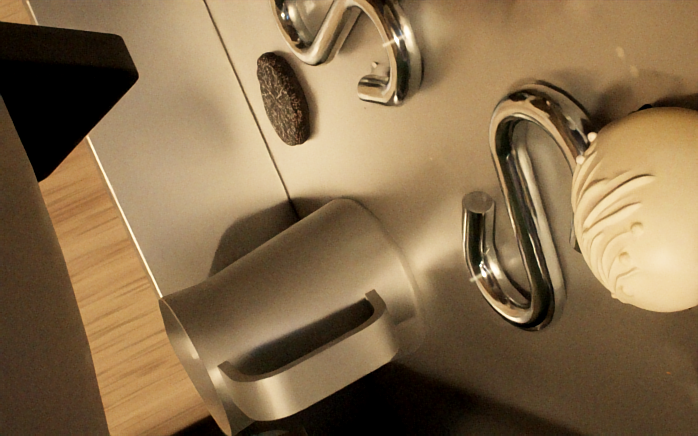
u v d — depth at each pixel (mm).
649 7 199
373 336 354
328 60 353
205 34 483
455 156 313
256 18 425
